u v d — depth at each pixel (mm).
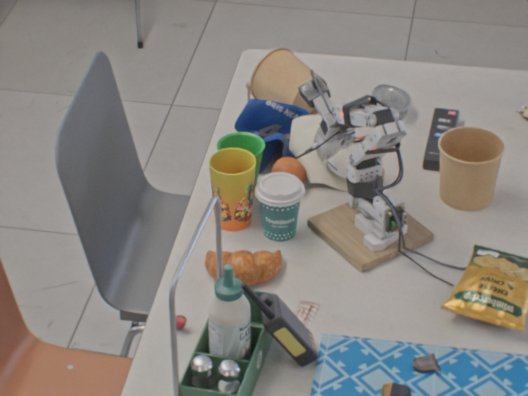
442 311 2233
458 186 2423
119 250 2777
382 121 2224
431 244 2375
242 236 2391
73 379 2531
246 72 2837
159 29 4496
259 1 4653
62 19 4548
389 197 2330
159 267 2795
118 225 2790
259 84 2671
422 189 2505
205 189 2504
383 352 2149
